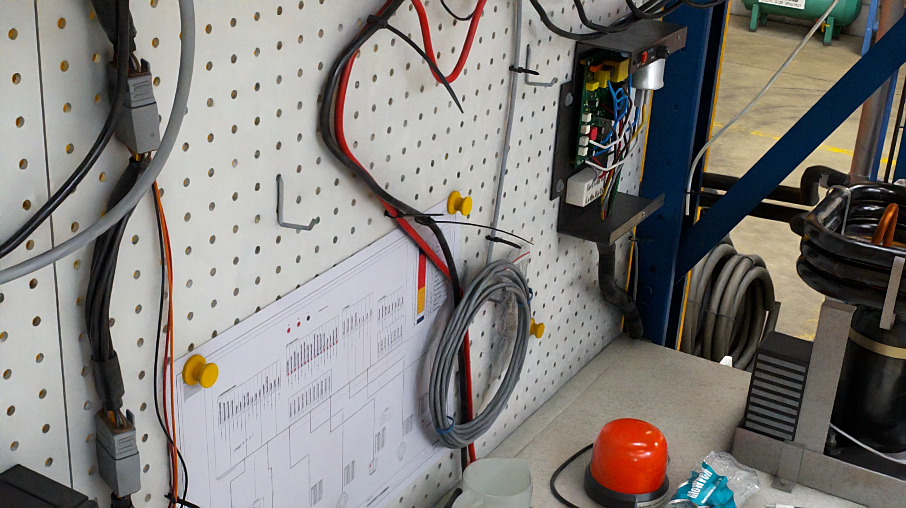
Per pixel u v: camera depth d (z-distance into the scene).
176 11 0.788
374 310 1.107
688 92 1.571
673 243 1.650
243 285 0.927
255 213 0.918
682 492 1.310
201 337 0.898
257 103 0.886
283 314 0.982
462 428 1.282
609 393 1.571
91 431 0.819
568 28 1.322
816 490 1.395
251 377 0.965
